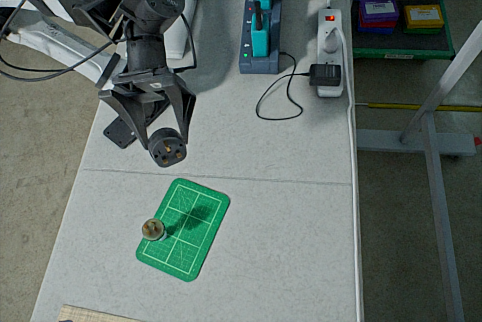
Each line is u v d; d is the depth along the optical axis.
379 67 1.751
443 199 1.063
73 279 0.689
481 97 1.645
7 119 1.746
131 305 0.662
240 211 0.728
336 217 0.711
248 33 0.877
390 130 1.599
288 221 0.713
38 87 1.820
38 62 1.893
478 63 1.728
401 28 1.632
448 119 1.606
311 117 0.813
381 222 1.425
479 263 1.338
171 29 0.925
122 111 0.524
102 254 0.706
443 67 1.729
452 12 1.876
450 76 1.019
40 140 1.683
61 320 0.657
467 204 1.436
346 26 0.924
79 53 0.665
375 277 1.338
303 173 0.755
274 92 0.848
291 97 0.839
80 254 0.709
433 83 1.693
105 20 0.501
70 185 1.574
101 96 0.490
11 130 1.717
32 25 0.630
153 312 0.655
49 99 1.783
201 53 0.913
